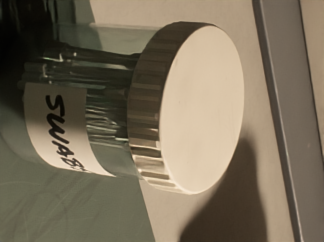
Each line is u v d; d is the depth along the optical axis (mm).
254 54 650
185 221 592
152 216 558
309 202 749
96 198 501
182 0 561
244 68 640
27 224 454
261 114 670
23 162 447
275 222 709
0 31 424
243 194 658
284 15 673
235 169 644
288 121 698
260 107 667
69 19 466
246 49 639
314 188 755
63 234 480
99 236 507
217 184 624
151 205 555
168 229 575
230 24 616
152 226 559
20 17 434
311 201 752
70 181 480
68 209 481
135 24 521
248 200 666
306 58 714
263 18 647
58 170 471
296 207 730
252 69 650
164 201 568
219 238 634
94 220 502
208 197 615
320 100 730
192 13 573
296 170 720
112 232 518
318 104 733
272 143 690
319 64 712
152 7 534
